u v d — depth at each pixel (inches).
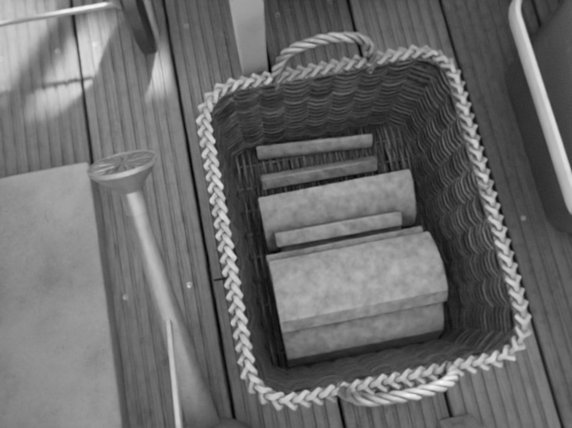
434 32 32.21
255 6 24.71
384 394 18.57
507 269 21.26
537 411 27.71
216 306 29.95
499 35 32.06
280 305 24.56
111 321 27.71
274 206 27.05
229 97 23.53
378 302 24.70
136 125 30.97
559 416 27.93
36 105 31.26
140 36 27.87
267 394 20.35
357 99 26.66
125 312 28.84
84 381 26.68
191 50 31.85
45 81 31.56
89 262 27.89
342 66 23.07
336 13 32.45
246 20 25.70
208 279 29.16
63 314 27.35
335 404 27.79
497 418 27.64
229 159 28.24
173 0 32.53
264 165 29.98
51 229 28.25
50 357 26.92
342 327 25.91
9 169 30.36
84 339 27.10
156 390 27.92
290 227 27.39
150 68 31.69
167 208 29.90
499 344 21.50
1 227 28.27
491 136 30.87
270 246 27.88
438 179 26.47
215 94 22.72
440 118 24.95
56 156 30.52
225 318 28.68
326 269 25.10
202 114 22.72
